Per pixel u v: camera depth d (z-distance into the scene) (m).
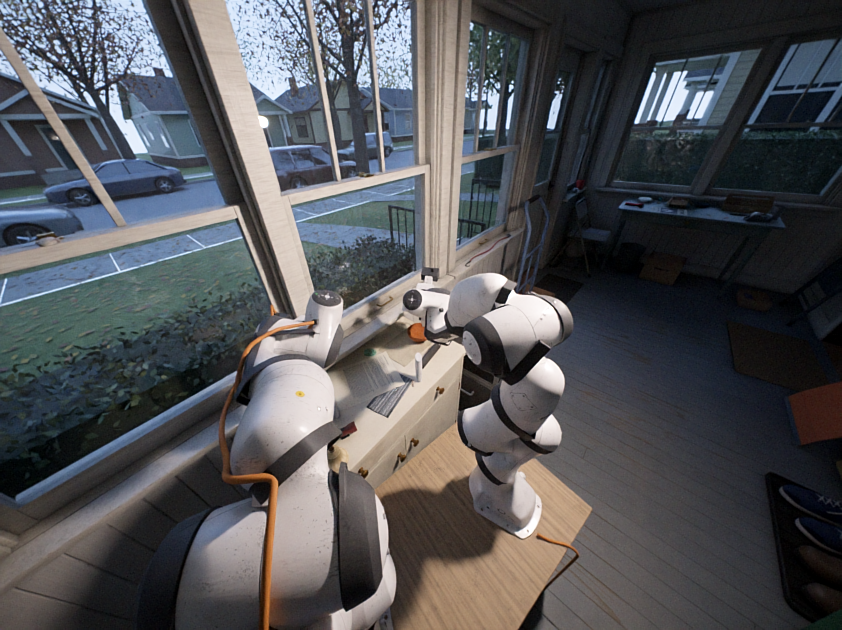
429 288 0.919
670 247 3.200
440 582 0.724
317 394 0.347
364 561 0.246
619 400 1.839
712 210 2.682
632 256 3.146
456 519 0.835
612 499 1.375
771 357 2.079
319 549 0.242
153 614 0.214
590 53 2.328
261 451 0.268
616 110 2.990
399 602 0.697
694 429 1.654
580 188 3.311
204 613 0.217
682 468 1.479
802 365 2.005
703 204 2.809
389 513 0.855
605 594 1.109
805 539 1.216
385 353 1.257
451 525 0.823
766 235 2.354
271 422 0.282
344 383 1.127
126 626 0.923
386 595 0.457
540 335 0.492
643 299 2.794
